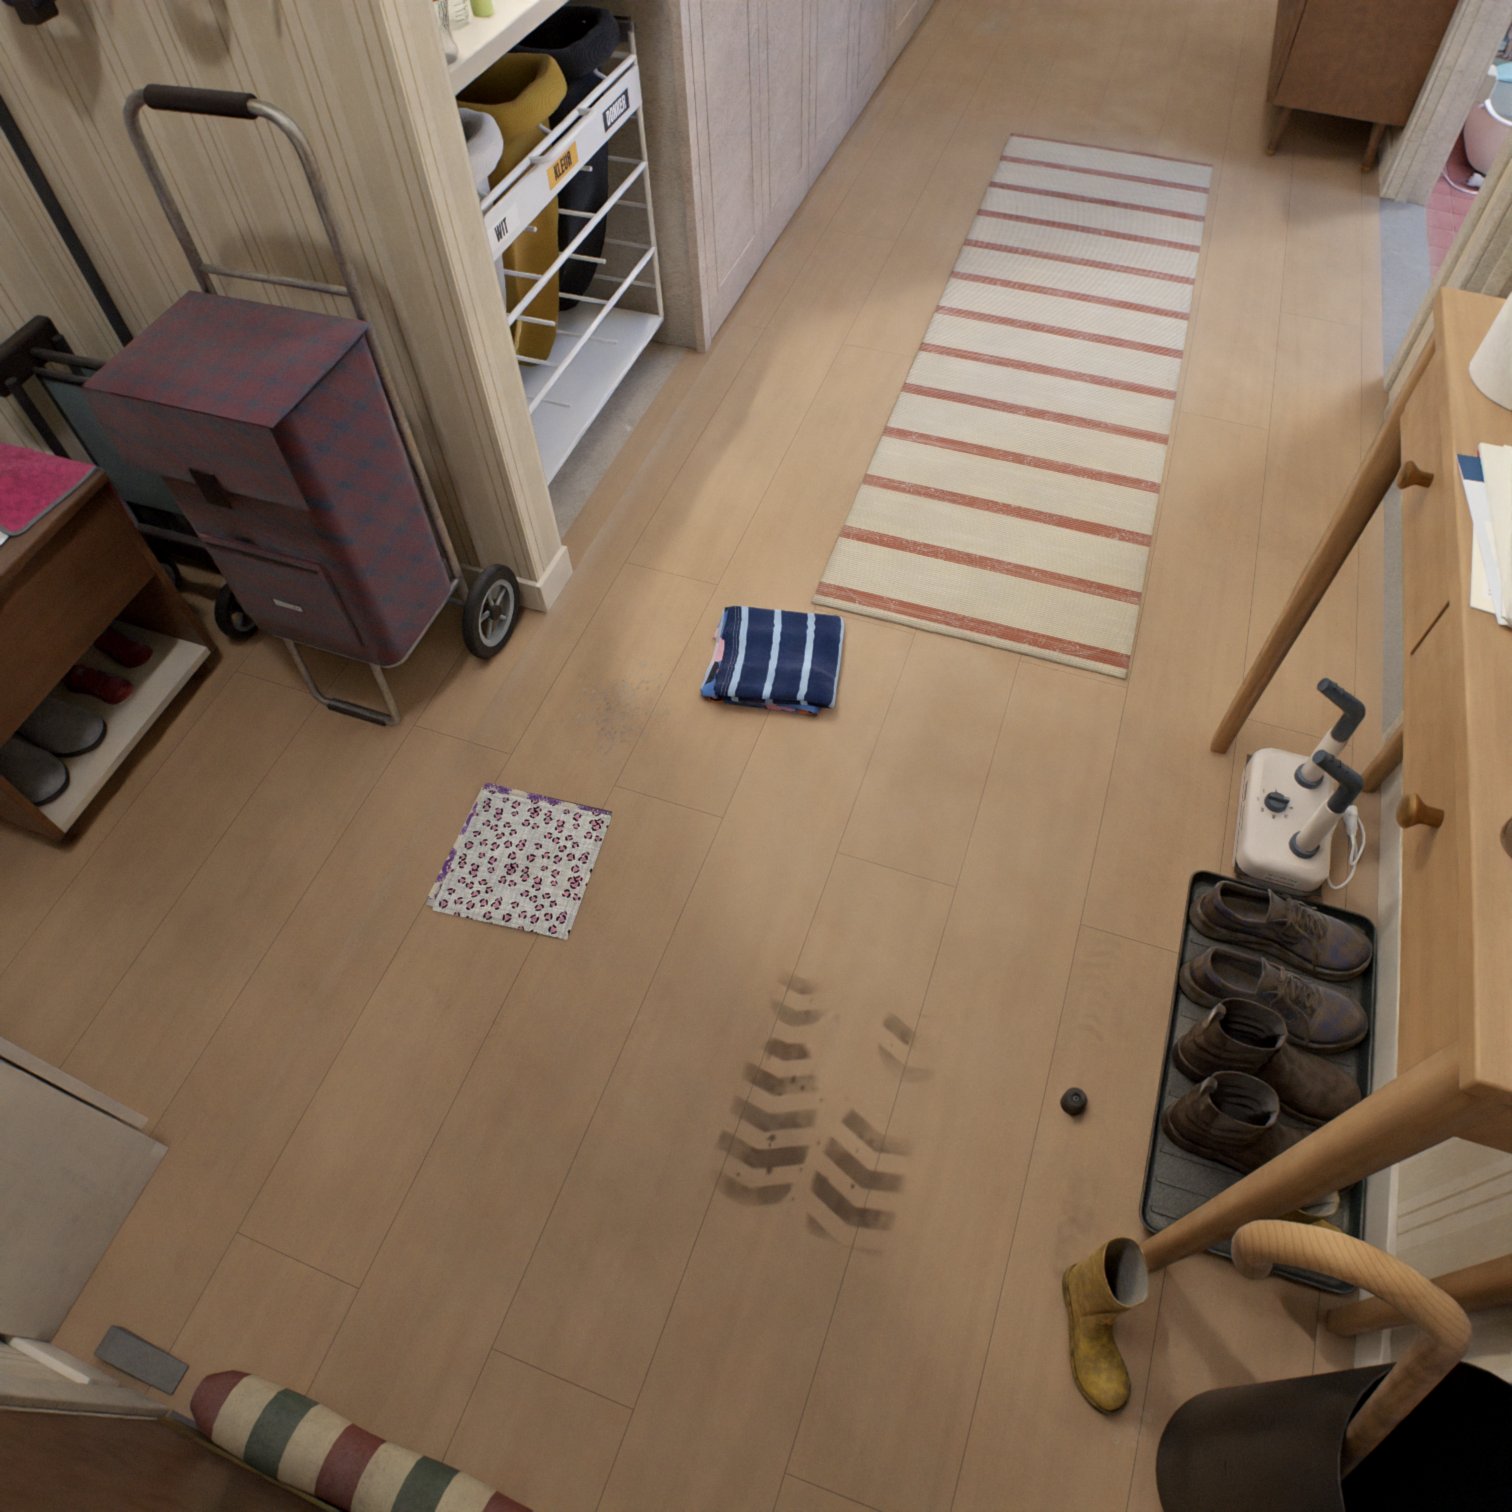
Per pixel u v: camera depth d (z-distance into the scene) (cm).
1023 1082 142.0
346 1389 122.6
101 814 170.6
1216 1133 127.0
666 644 188.1
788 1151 137.7
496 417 159.4
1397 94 260.5
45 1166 118.3
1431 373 107.3
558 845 164.6
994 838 163.8
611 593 195.6
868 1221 132.4
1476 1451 87.0
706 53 192.4
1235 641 185.2
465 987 152.0
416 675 185.7
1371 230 263.5
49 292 169.2
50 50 129.6
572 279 220.1
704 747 175.1
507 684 183.9
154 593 172.7
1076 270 253.0
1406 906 80.3
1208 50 328.3
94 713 170.8
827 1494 115.6
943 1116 139.7
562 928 156.5
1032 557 197.5
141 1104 142.9
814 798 168.9
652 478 213.5
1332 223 265.6
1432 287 207.1
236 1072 145.4
